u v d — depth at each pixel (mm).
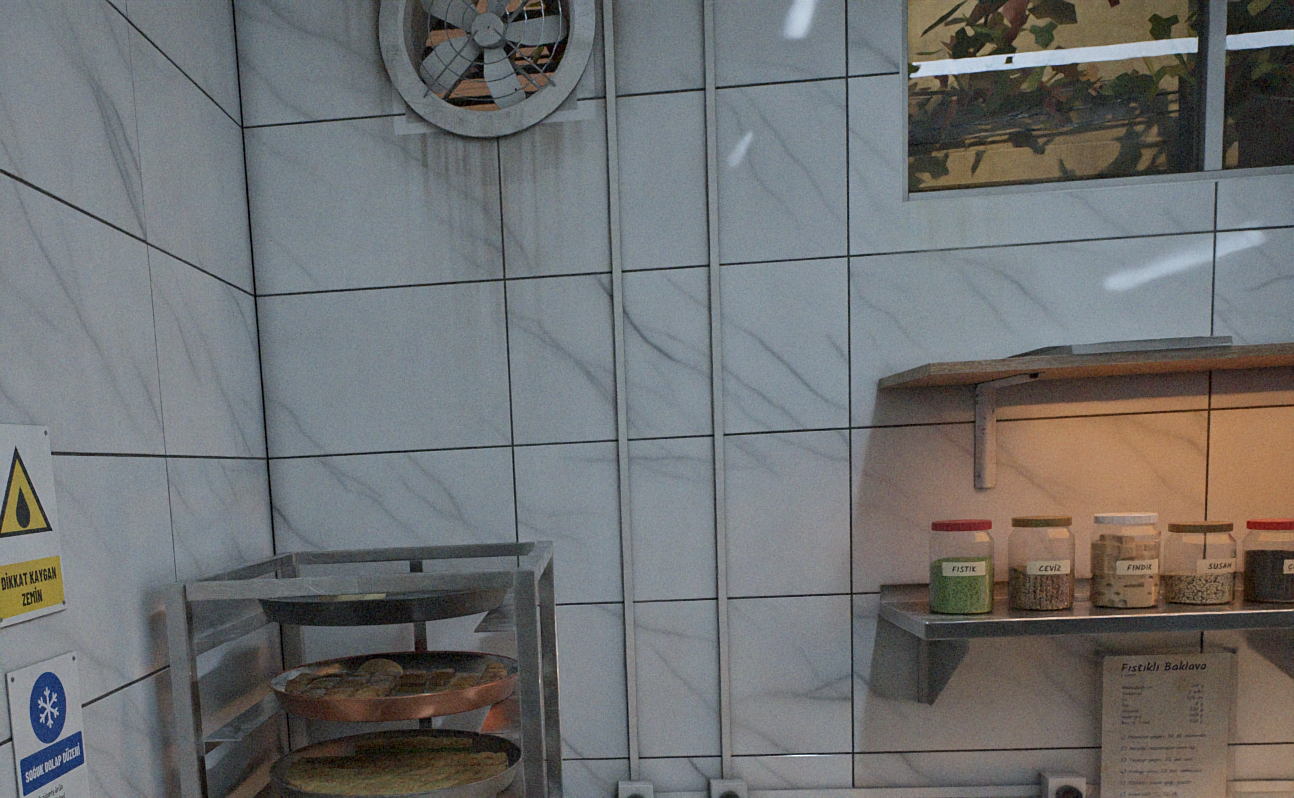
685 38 1883
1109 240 1861
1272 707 1937
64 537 1265
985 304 1894
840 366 1930
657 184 1919
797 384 1941
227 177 1884
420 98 1923
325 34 1939
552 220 1944
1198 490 1901
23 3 1217
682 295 1940
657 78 1896
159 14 1608
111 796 1358
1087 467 1913
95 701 1329
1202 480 1898
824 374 1934
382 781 1634
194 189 1725
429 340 1992
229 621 1810
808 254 1911
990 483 1921
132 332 1472
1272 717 1939
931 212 1882
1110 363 1606
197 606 1670
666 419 1971
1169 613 1676
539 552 1697
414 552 1971
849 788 2018
